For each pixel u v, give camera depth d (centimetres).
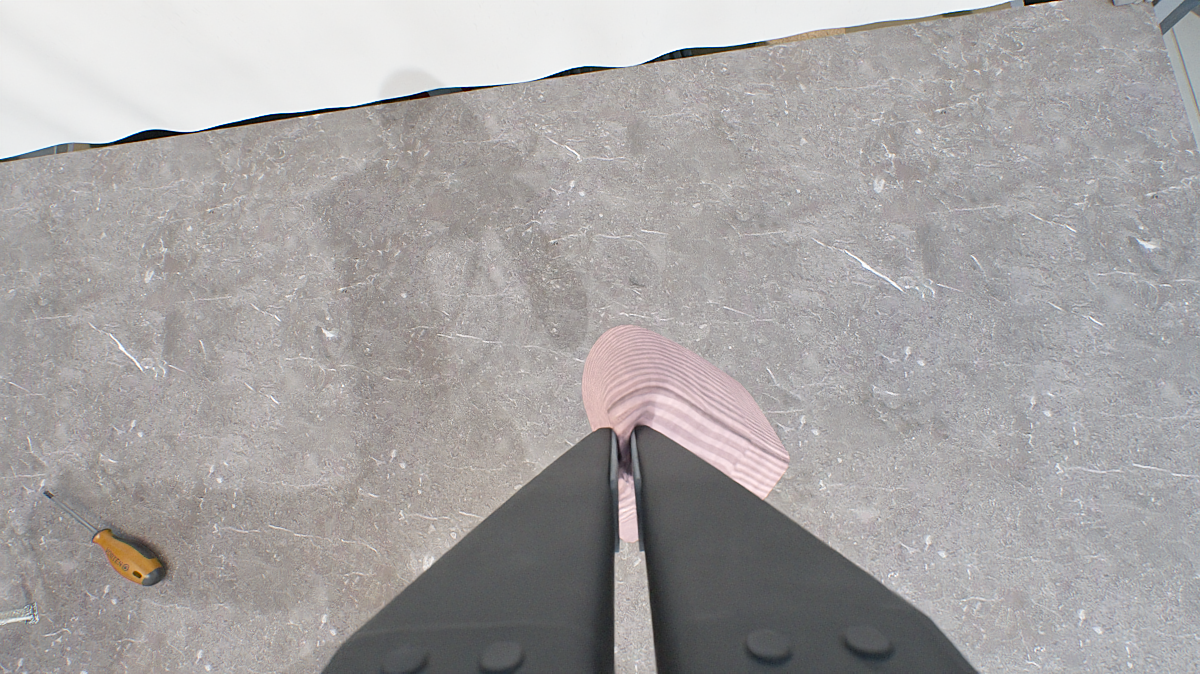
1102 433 57.4
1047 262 61.3
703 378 19.2
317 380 69.3
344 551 64.8
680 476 11.2
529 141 72.0
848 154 66.5
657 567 7.9
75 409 72.7
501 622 6.3
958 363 60.4
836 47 69.3
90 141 80.2
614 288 66.8
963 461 58.5
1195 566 54.2
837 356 62.1
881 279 63.2
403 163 73.7
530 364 66.3
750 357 63.3
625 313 66.1
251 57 66.9
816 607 6.2
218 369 71.3
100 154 80.2
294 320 71.3
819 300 63.6
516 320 67.6
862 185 65.5
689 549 7.9
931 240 63.3
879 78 67.8
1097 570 55.2
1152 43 64.5
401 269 70.8
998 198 63.3
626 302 66.3
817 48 69.6
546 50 69.4
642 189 68.8
